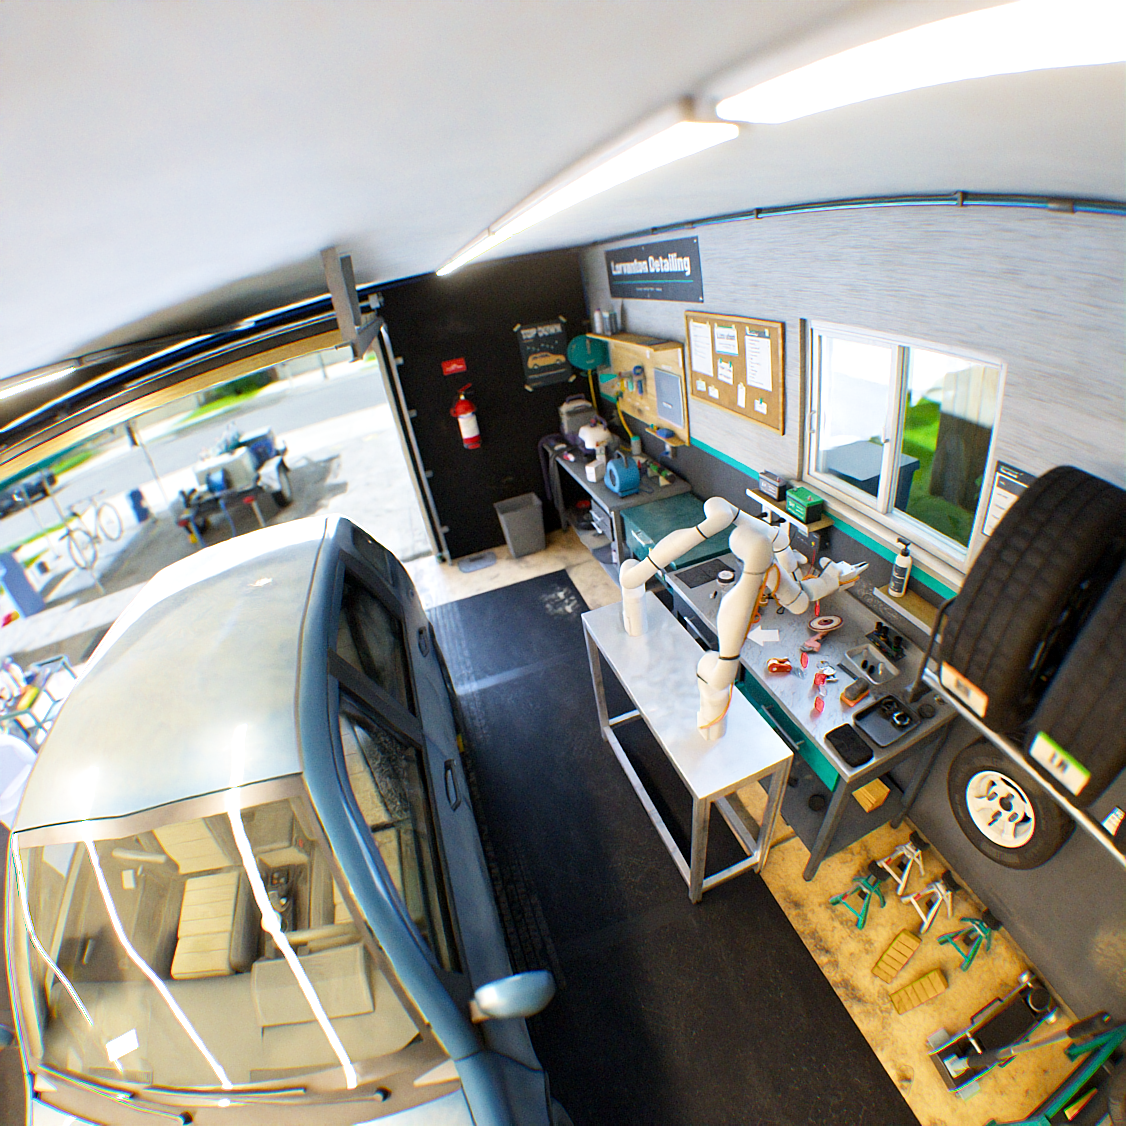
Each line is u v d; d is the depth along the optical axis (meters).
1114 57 0.150
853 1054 1.251
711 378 2.705
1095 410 0.903
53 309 0.541
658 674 1.968
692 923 1.870
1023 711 0.935
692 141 0.519
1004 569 0.803
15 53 0.085
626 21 0.249
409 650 2.197
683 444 3.311
